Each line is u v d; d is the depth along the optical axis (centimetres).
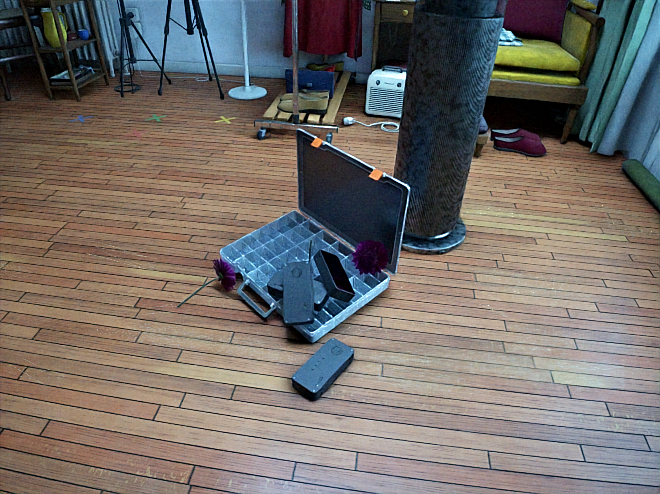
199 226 153.8
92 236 147.0
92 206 162.2
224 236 149.4
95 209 160.6
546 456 89.8
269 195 172.4
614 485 84.8
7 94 253.6
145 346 110.1
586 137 219.1
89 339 111.1
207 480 84.0
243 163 194.3
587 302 128.5
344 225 133.6
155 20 290.7
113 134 216.8
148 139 212.7
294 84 198.0
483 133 200.3
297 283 112.2
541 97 212.1
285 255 132.4
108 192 170.8
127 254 139.8
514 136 215.5
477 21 106.6
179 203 165.7
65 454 86.5
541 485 84.8
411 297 128.1
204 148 205.8
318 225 142.9
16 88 275.1
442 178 132.4
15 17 239.9
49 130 219.6
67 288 126.0
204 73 307.0
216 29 289.5
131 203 164.7
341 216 132.7
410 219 143.5
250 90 269.4
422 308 124.5
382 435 93.0
